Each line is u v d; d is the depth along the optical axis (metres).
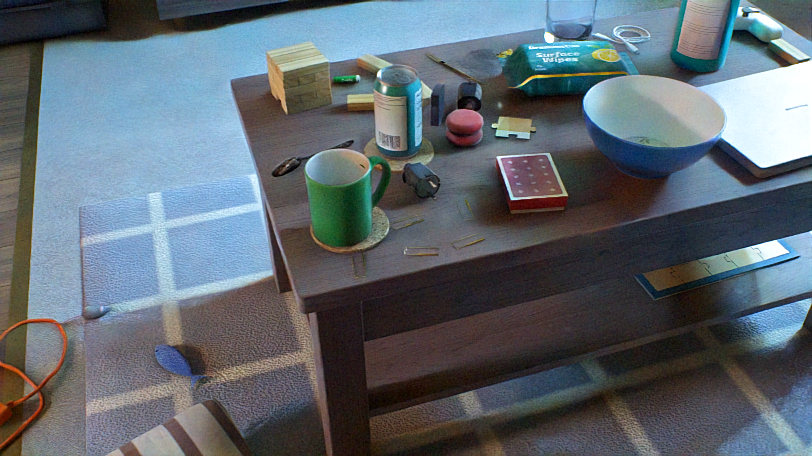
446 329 1.292
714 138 1.026
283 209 1.066
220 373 1.411
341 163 1.003
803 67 1.306
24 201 1.815
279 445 1.294
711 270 1.379
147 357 1.442
